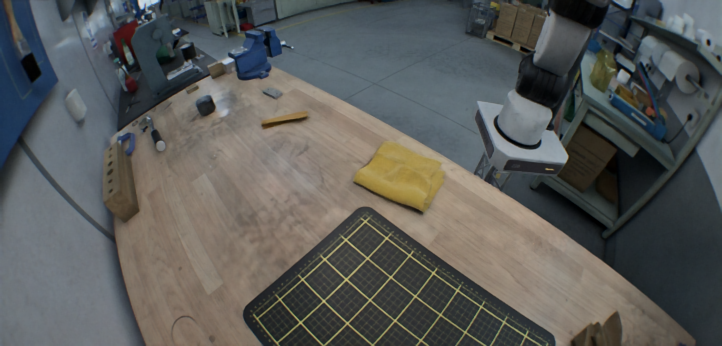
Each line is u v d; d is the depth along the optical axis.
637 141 0.758
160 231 0.397
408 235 0.412
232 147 0.569
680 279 0.318
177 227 0.408
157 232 0.394
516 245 0.390
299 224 0.429
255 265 0.371
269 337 0.289
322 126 0.619
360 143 0.575
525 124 0.706
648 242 0.661
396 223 0.432
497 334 0.284
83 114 0.410
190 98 0.759
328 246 0.398
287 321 0.309
